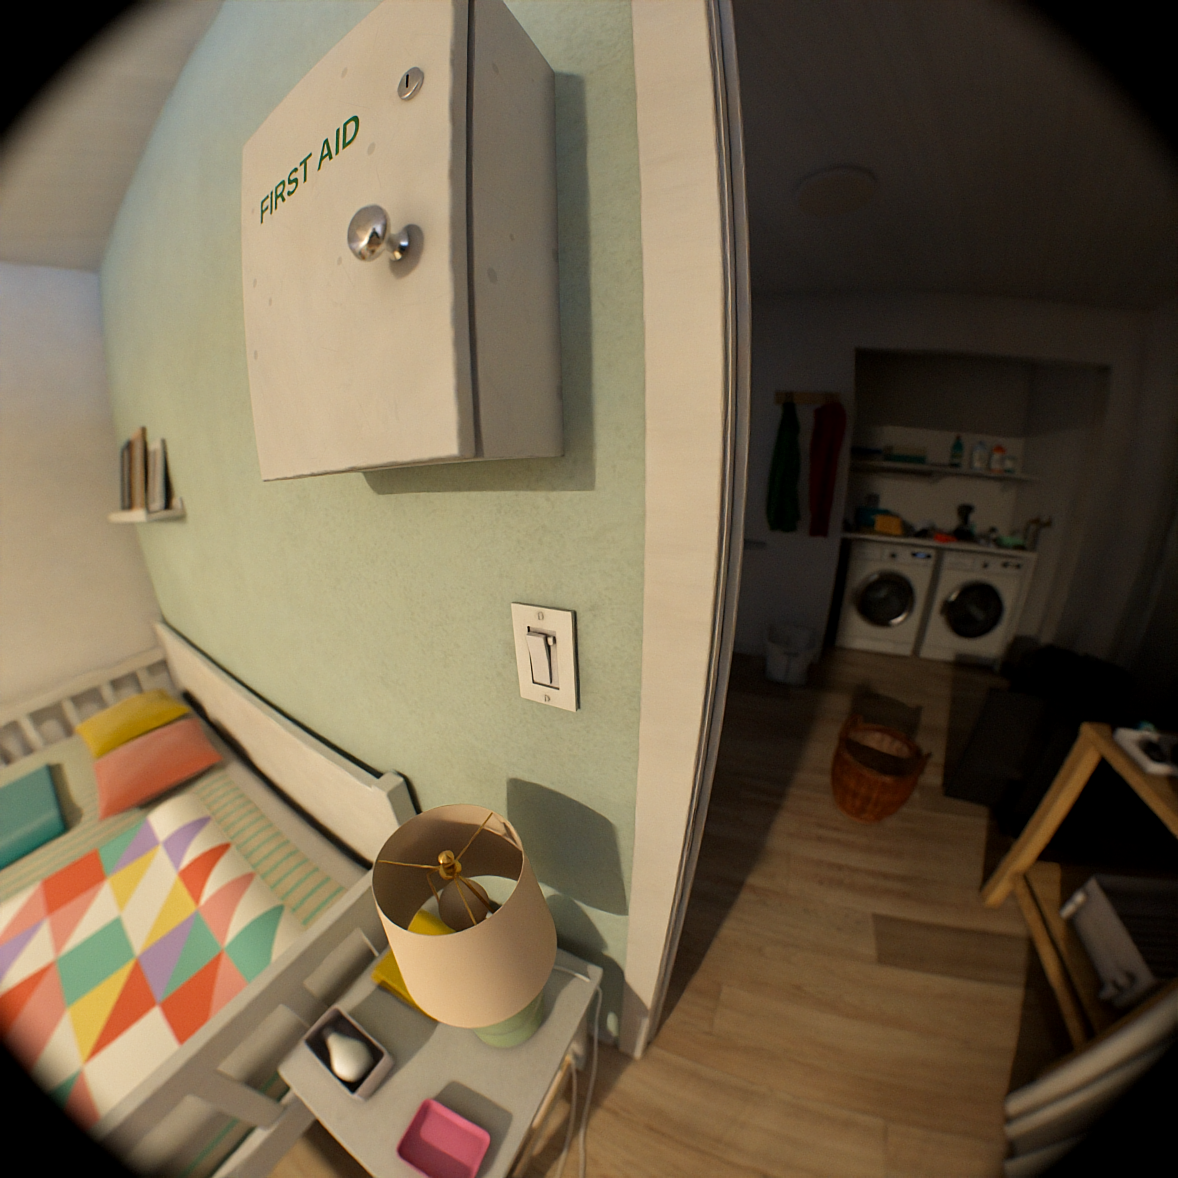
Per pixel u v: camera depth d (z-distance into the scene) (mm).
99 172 569
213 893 617
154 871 634
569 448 333
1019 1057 503
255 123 377
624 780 420
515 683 446
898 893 1031
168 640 1316
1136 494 1340
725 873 1223
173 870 648
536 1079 383
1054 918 657
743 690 2355
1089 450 1536
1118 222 715
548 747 456
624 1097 623
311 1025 443
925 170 832
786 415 2085
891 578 2453
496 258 220
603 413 311
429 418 228
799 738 1885
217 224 480
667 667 342
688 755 360
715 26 171
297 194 223
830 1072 611
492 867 485
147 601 1403
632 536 332
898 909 979
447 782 589
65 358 953
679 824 392
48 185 521
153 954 470
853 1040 666
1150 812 809
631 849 453
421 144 172
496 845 453
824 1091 575
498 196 208
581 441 326
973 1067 524
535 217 246
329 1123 296
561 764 456
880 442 2761
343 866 787
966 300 1579
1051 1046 493
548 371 296
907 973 788
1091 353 1339
